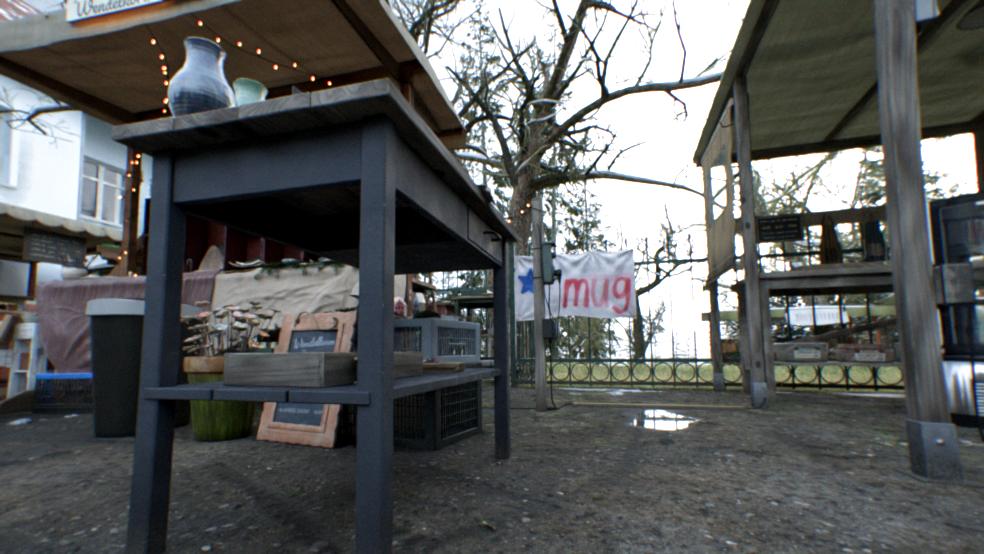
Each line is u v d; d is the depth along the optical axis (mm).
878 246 3460
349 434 1788
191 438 1890
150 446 813
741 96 2857
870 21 2522
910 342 1302
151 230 857
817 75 2923
